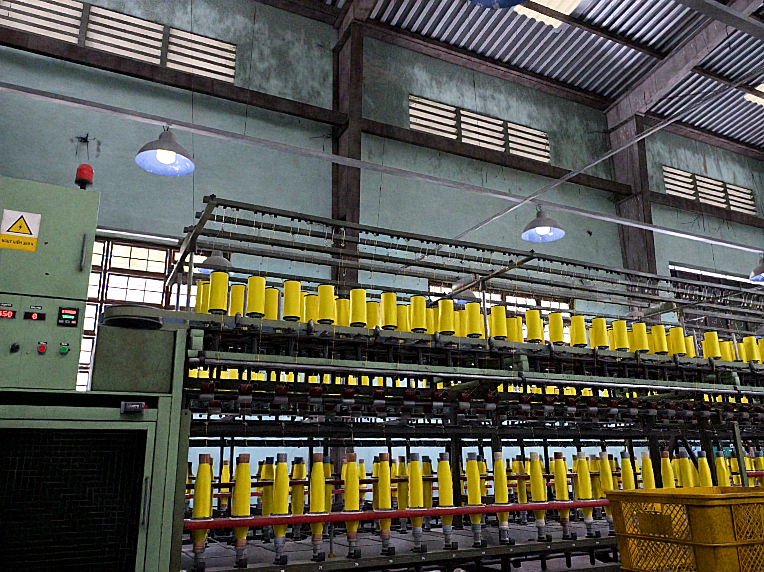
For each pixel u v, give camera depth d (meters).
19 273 2.371
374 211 10.256
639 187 12.615
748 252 14.734
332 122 9.901
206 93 9.084
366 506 5.520
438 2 10.825
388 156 10.688
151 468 2.379
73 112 8.471
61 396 2.435
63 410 2.316
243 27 10.063
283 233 9.405
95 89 8.694
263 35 10.196
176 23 9.538
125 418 2.403
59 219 2.487
